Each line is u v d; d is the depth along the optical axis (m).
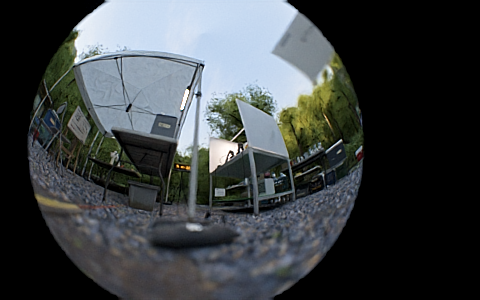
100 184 2.693
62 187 0.250
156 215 0.822
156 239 0.225
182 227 0.297
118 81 2.018
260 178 2.724
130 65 1.453
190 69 1.598
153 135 0.955
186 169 3.534
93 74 1.312
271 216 0.648
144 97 2.888
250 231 0.408
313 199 0.554
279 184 1.844
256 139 1.344
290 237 0.169
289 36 0.123
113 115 2.869
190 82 1.811
